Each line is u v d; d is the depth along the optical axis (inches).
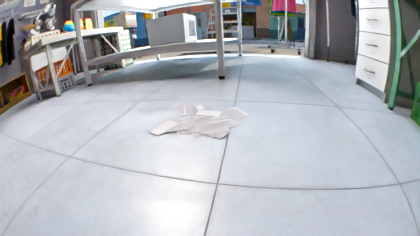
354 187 10.54
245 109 24.64
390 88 23.20
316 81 37.80
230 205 11.11
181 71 54.67
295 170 13.31
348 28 66.35
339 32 69.41
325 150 15.05
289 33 166.03
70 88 56.70
